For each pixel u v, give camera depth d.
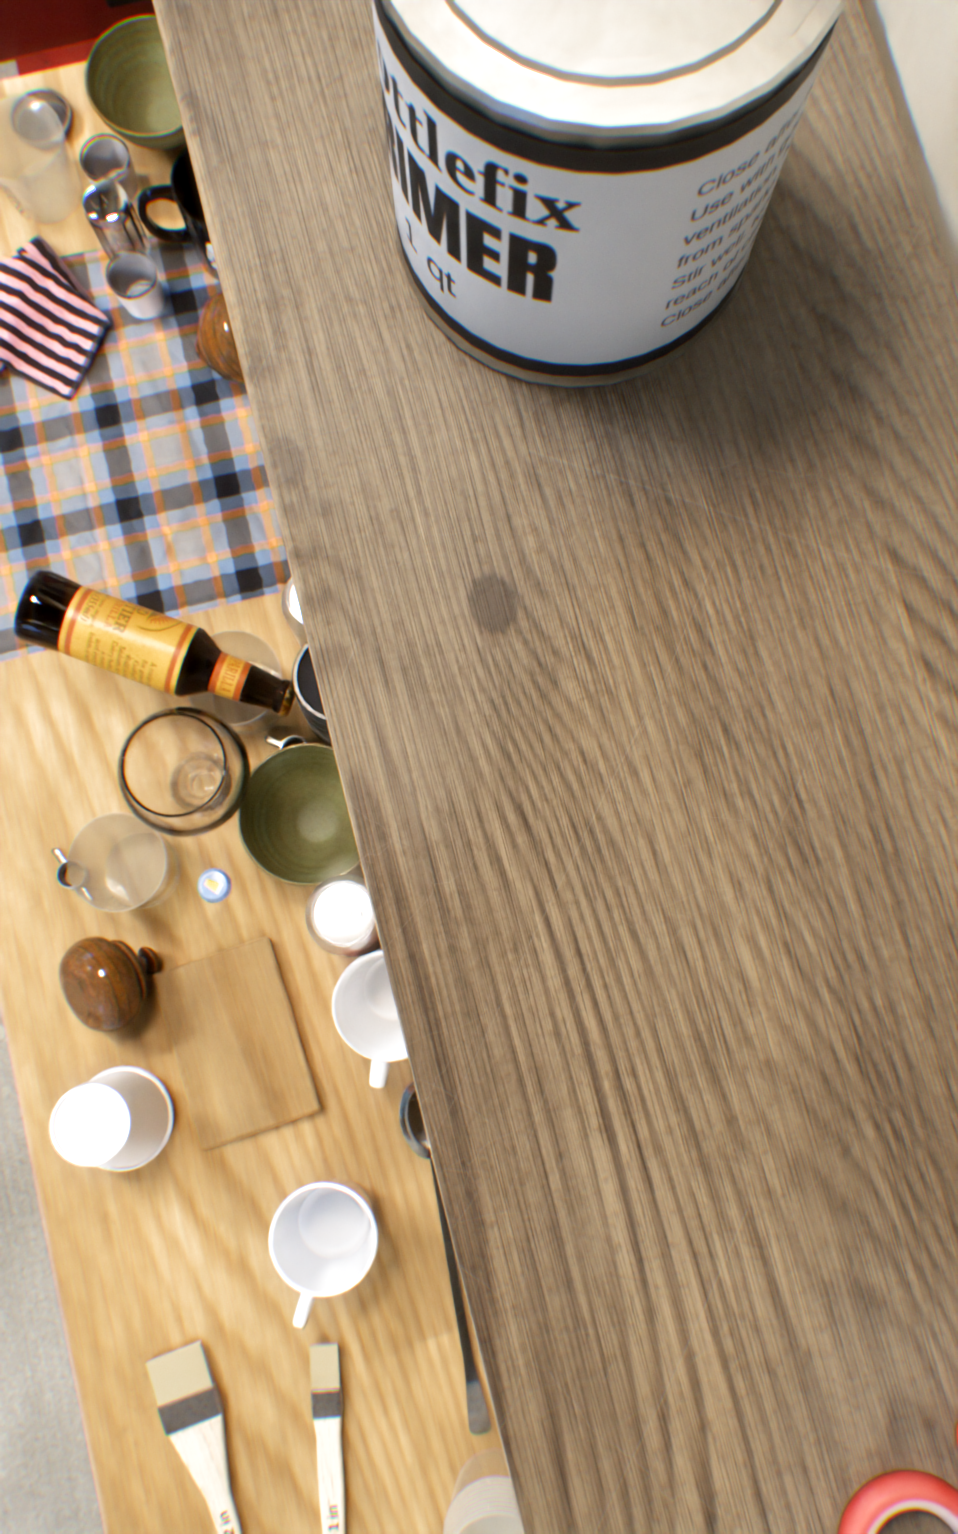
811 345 0.391
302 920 1.164
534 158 0.283
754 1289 0.353
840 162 0.399
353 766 0.373
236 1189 1.131
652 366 0.386
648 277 0.330
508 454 0.386
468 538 0.383
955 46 0.372
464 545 0.382
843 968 0.365
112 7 1.484
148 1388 1.108
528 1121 0.359
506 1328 0.351
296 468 0.386
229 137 0.401
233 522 1.215
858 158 0.400
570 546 0.382
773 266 0.395
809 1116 0.359
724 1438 0.347
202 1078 1.133
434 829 0.371
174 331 1.242
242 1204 1.129
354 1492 1.096
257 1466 1.099
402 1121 1.131
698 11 0.277
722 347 0.391
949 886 0.368
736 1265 0.354
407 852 0.370
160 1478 1.098
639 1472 0.346
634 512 0.384
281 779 1.145
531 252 0.319
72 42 1.585
